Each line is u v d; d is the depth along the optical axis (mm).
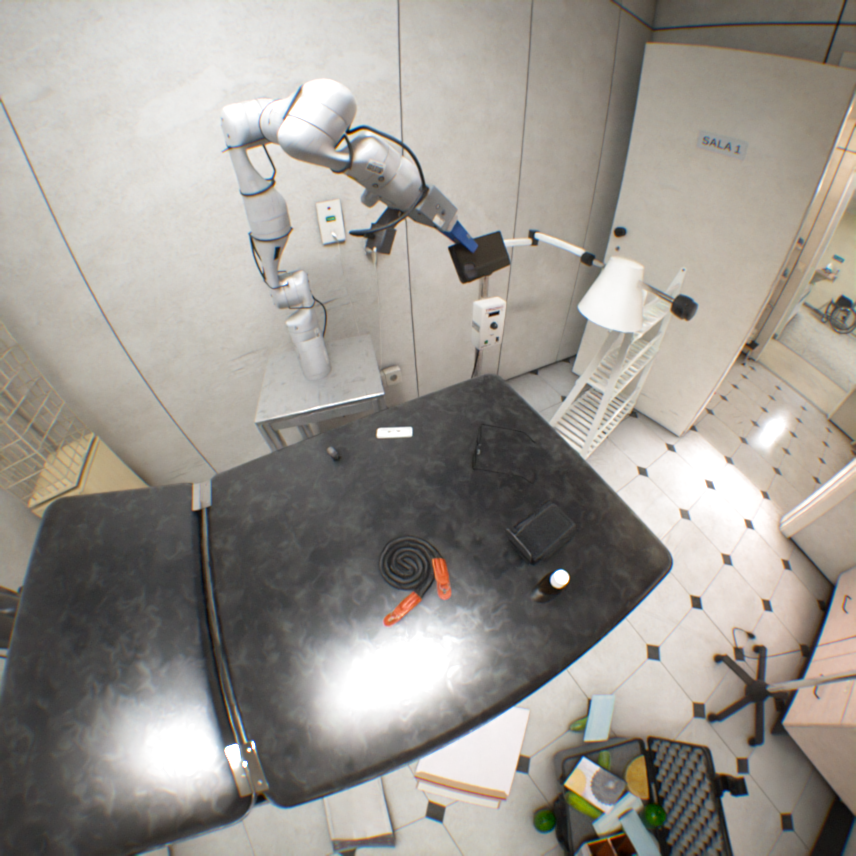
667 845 340
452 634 461
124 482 834
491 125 928
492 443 763
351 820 504
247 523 588
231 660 393
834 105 393
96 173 424
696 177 961
